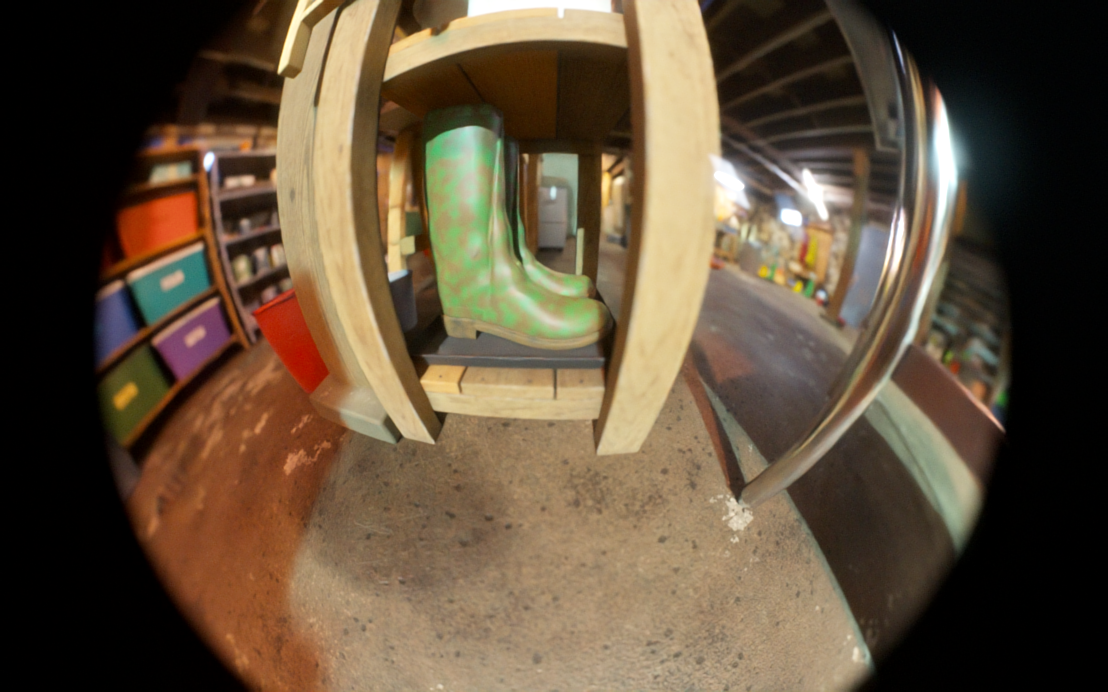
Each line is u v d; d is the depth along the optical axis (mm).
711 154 85
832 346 534
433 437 271
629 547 157
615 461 264
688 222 118
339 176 82
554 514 202
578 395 259
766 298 1187
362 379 262
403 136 432
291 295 196
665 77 53
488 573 131
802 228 1986
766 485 125
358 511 147
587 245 550
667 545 149
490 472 248
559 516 199
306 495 120
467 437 293
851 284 589
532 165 1095
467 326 323
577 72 120
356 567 80
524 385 257
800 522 88
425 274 1270
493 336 346
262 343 488
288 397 265
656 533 166
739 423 287
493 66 100
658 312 158
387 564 104
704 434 283
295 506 94
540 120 272
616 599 103
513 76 127
